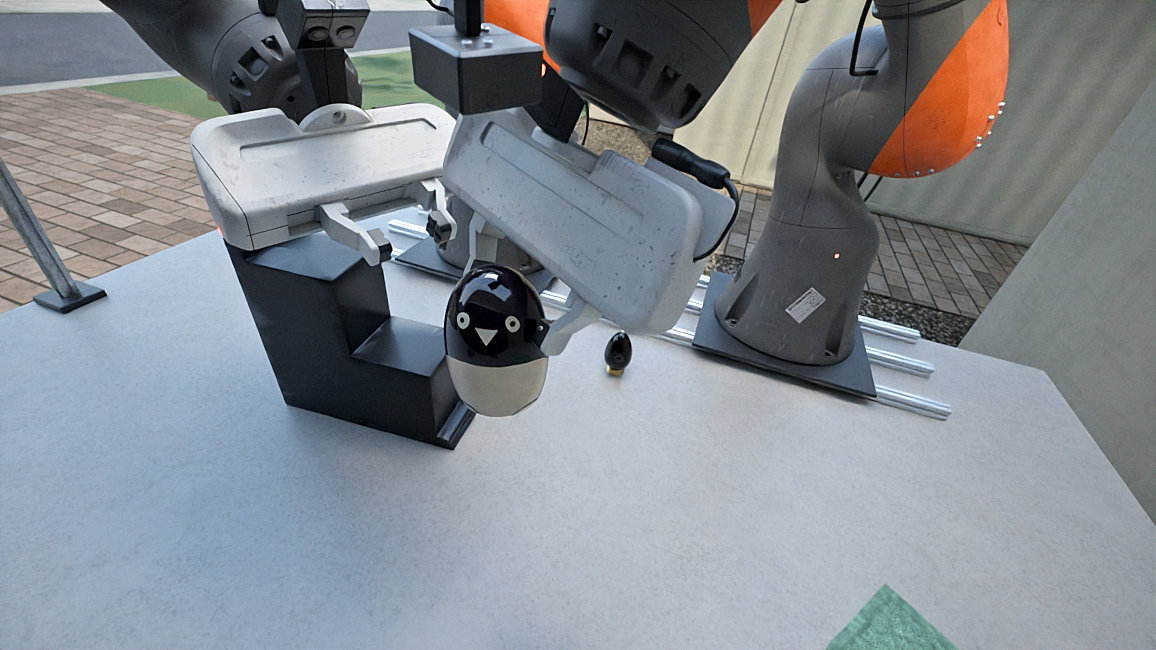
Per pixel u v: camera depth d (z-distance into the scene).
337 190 0.327
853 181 0.731
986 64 0.524
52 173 2.829
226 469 0.539
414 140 0.378
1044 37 3.089
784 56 3.585
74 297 0.728
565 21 0.230
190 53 0.349
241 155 0.314
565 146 0.256
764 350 0.783
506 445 0.611
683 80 0.233
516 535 0.515
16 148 3.054
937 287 2.944
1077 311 1.564
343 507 0.518
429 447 0.595
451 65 0.189
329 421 0.609
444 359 0.554
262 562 0.464
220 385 0.637
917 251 3.377
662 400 0.710
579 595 0.472
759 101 3.810
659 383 0.740
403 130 0.382
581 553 0.507
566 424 0.651
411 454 0.583
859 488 0.619
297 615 0.431
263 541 0.480
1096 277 1.530
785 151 0.704
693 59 0.228
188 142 3.472
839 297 0.735
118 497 0.499
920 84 0.544
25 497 0.488
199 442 0.563
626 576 0.493
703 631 0.459
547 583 0.478
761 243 0.782
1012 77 3.239
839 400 0.756
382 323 0.587
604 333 0.829
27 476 0.506
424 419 0.571
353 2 0.296
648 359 0.785
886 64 0.568
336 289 0.488
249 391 0.634
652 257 0.237
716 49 0.230
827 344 0.791
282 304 0.514
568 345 0.791
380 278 0.561
